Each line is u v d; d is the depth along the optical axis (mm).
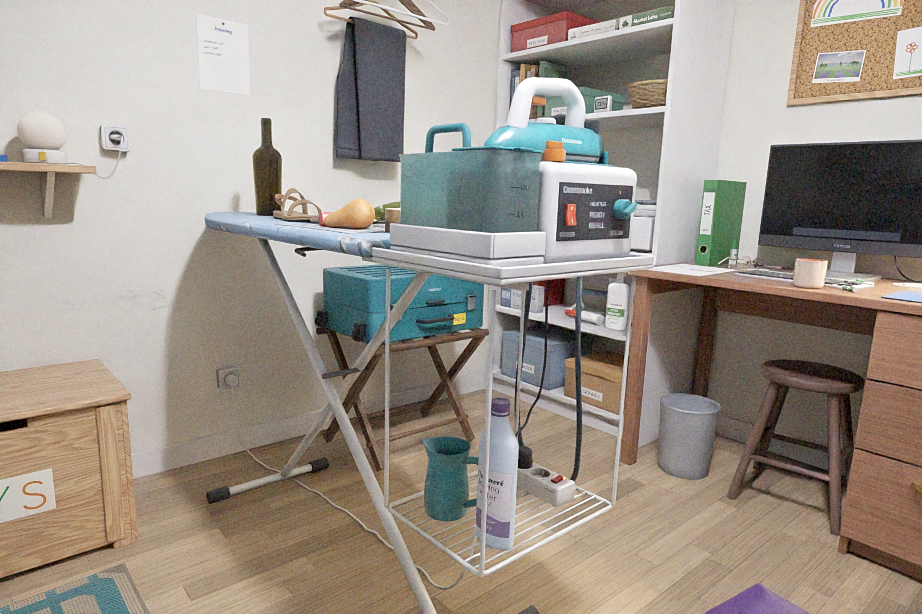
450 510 1063
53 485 1509
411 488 2015
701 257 2240
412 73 2489
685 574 1596
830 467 1825
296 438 2390
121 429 1592
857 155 1939
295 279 2298
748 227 2385
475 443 2394
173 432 2092
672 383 2495
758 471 2221
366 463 1427
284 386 2342
